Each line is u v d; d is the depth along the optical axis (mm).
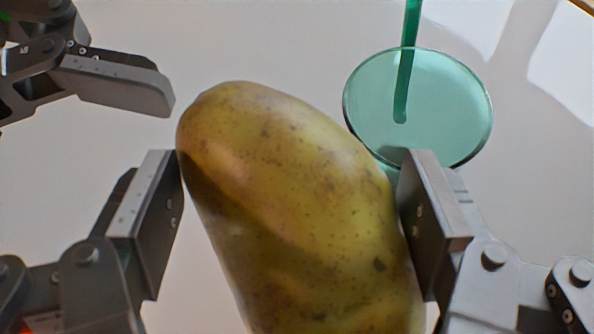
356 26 310
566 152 243
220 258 118
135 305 84
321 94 286
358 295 97
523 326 73
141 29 341
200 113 108
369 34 305
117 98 135
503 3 306
